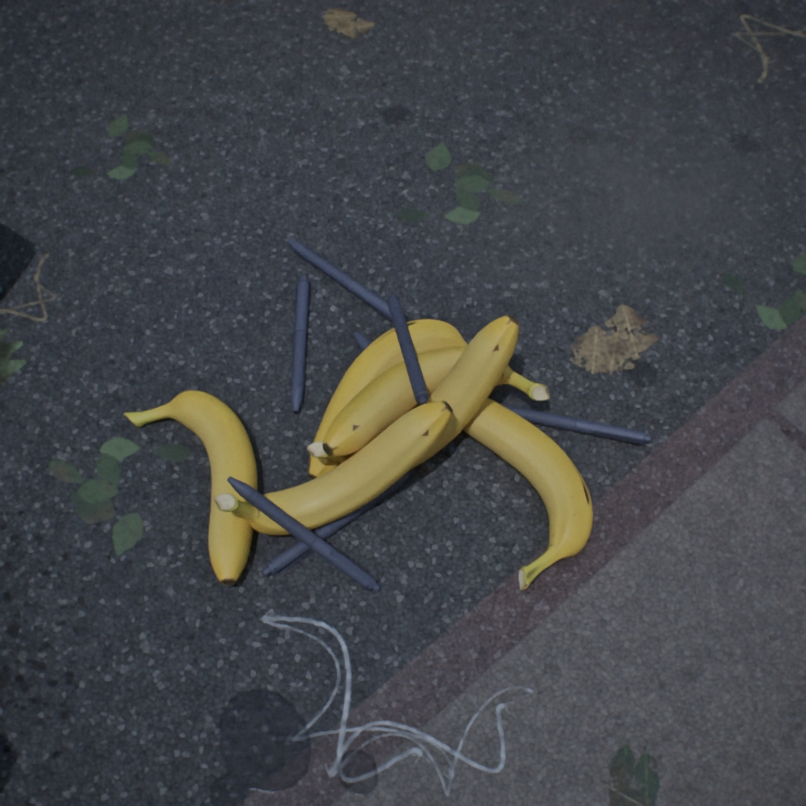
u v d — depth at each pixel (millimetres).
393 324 968
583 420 968
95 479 947
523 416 971
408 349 934
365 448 894
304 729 838
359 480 888
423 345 970
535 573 883
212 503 905
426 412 871
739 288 1053
